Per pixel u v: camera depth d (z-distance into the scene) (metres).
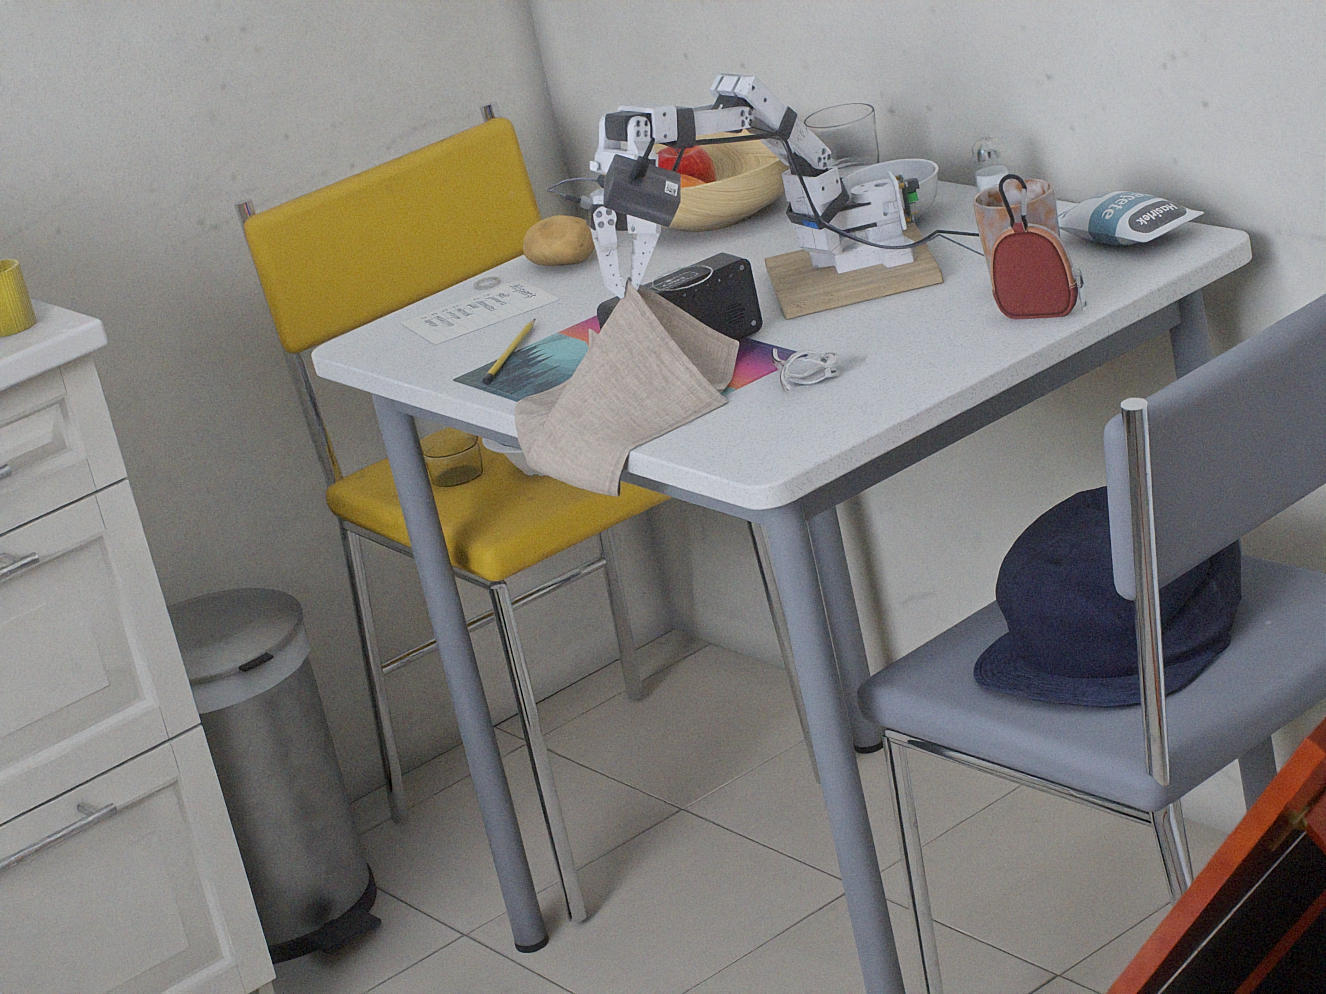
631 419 2.999
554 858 3.659
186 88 3.778
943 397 2.905
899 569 3.888
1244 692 2.833
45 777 3.267
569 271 3.474
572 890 3.667
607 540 4.067
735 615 4.239
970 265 3.214
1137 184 3.267
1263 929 2.041
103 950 3.348
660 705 4.177
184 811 3.380
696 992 3.507
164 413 3.841
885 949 3.047
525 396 3.137
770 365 3.070
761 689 4.157
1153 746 2.725
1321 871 2.089
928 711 2.942
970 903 3.555
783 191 3.475
